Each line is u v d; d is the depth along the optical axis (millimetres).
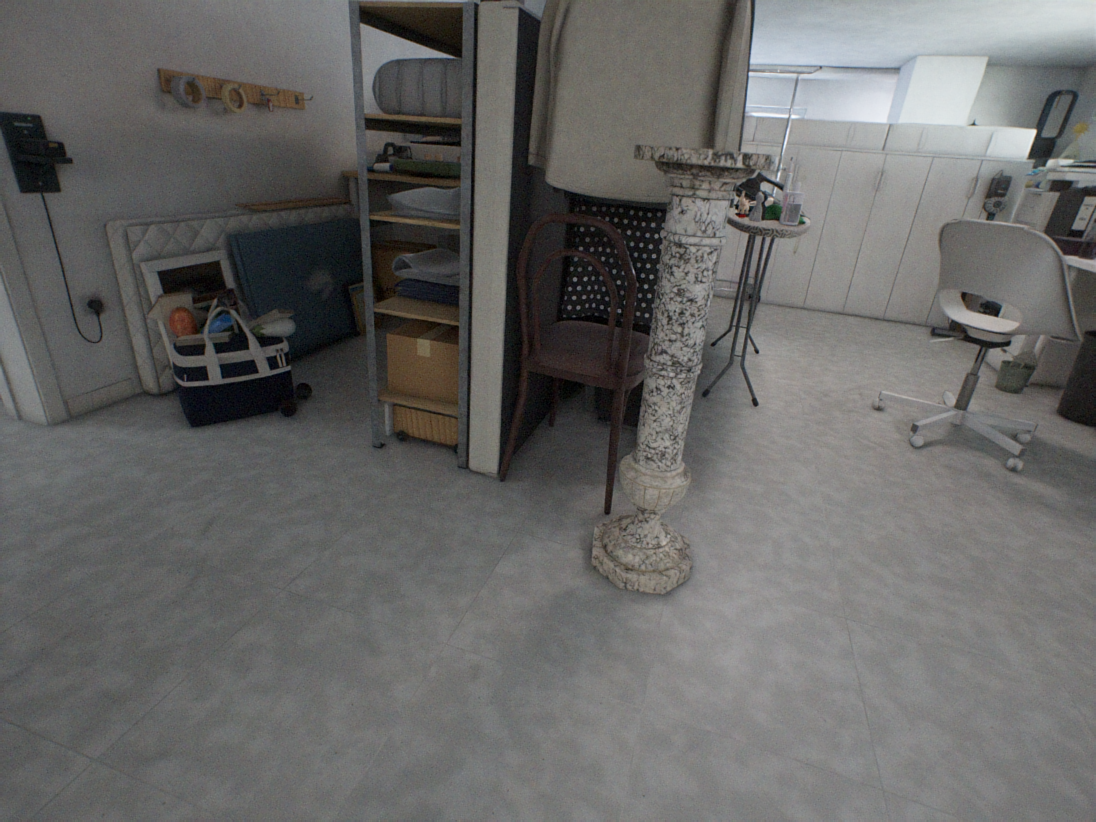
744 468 2175
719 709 1211
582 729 1146
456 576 1523
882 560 1718
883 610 1522
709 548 1711
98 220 2123
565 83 1509
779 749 1139
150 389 2360
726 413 2636
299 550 1571
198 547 1553
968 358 3746
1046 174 3746
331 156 3229
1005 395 3142
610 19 1443
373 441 2110
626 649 1340
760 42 4991
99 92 2052
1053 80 5243
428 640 1322
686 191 1195
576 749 1107
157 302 2172
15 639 1251
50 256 1999
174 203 2390
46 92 1906
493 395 1868
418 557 1581
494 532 1708
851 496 2044
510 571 1557
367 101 3434
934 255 4289
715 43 1406
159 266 2219
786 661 1341
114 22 2059
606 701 1209
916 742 1178
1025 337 3287
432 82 1637
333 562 1537
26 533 1560
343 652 1274
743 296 2895
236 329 2555
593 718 1170
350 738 1095
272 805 980
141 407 2277
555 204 2042
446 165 3208
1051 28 3970
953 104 5118
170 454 1973
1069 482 2267
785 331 4023
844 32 4421
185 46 2315
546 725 1149
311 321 2929
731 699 1236
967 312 2590
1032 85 5296
